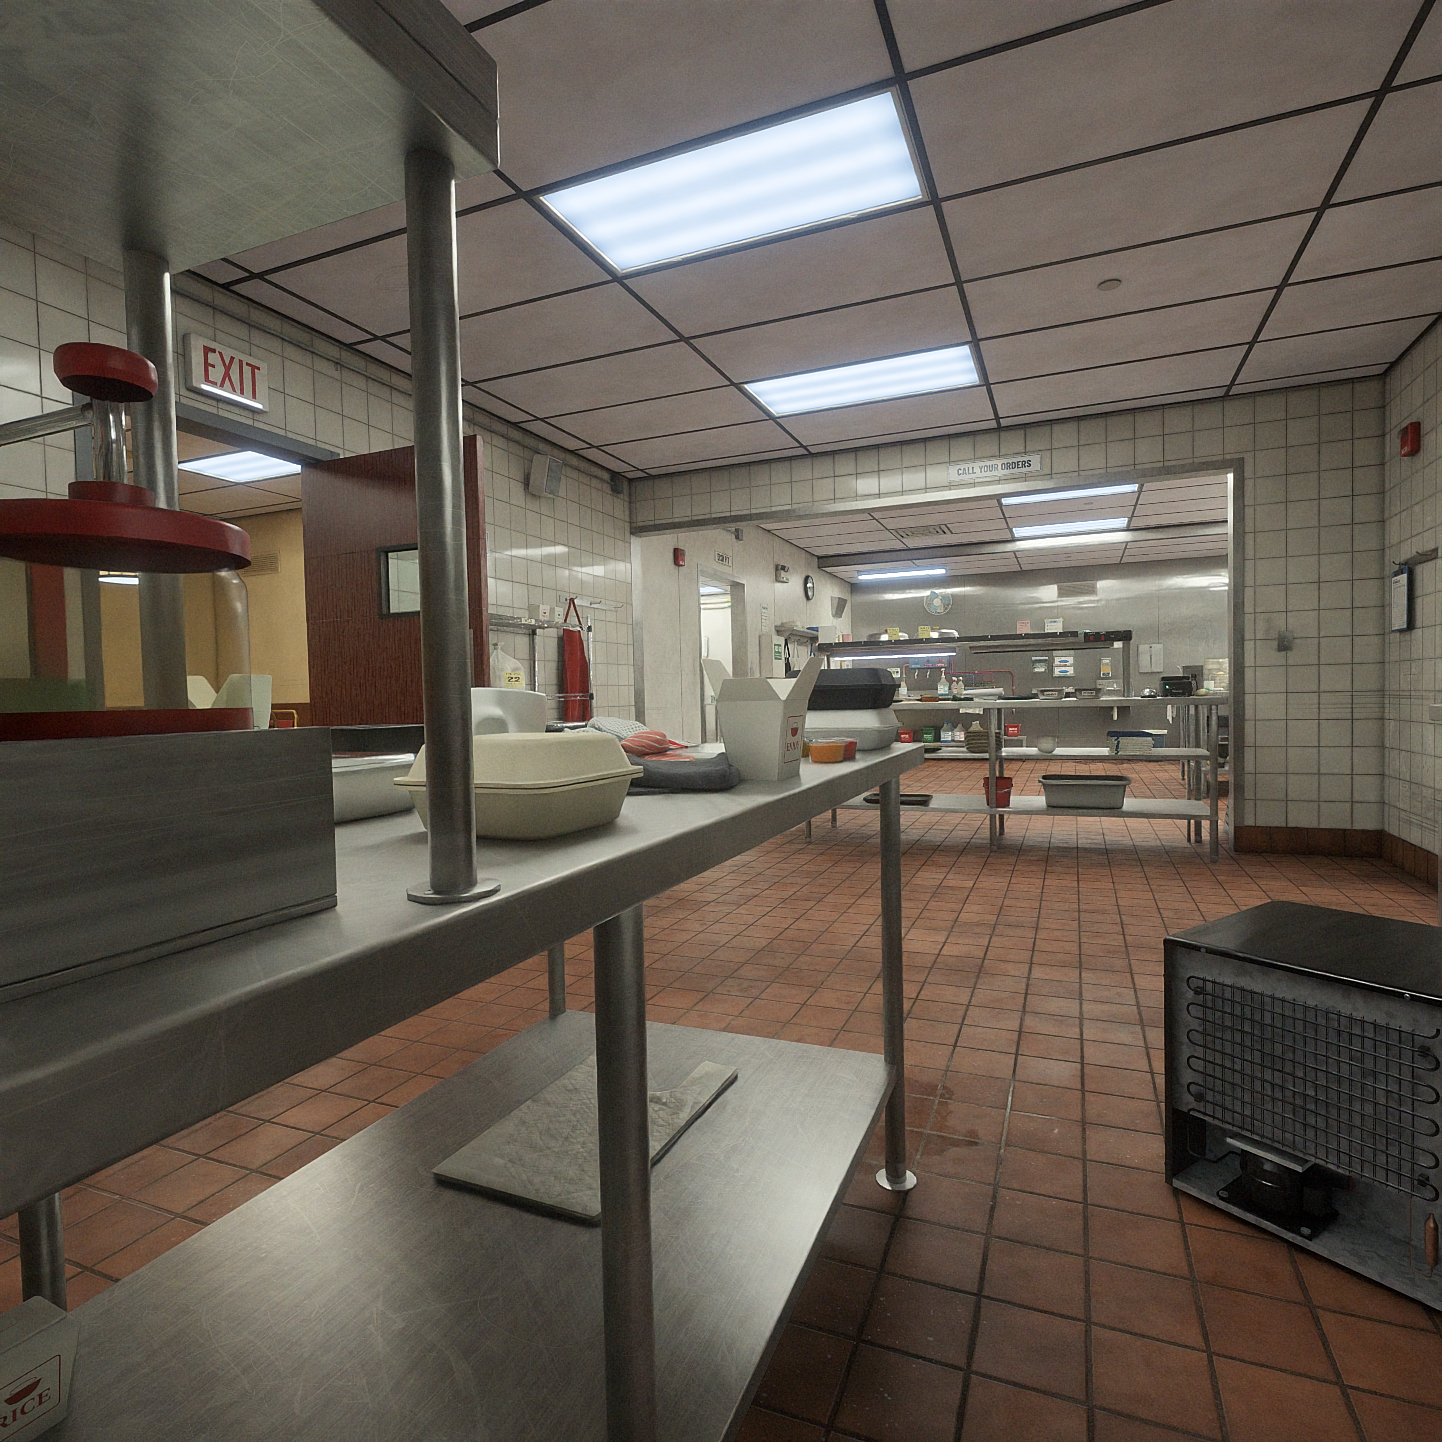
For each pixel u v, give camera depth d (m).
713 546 7.719
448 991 0.392
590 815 0.638
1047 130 2.461
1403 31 2.119
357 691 3.640
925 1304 1.314
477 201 2.746
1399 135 2.520
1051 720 11.476
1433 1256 1.280
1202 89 2.307
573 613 5.546
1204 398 4.786
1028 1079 2.065
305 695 7.619
